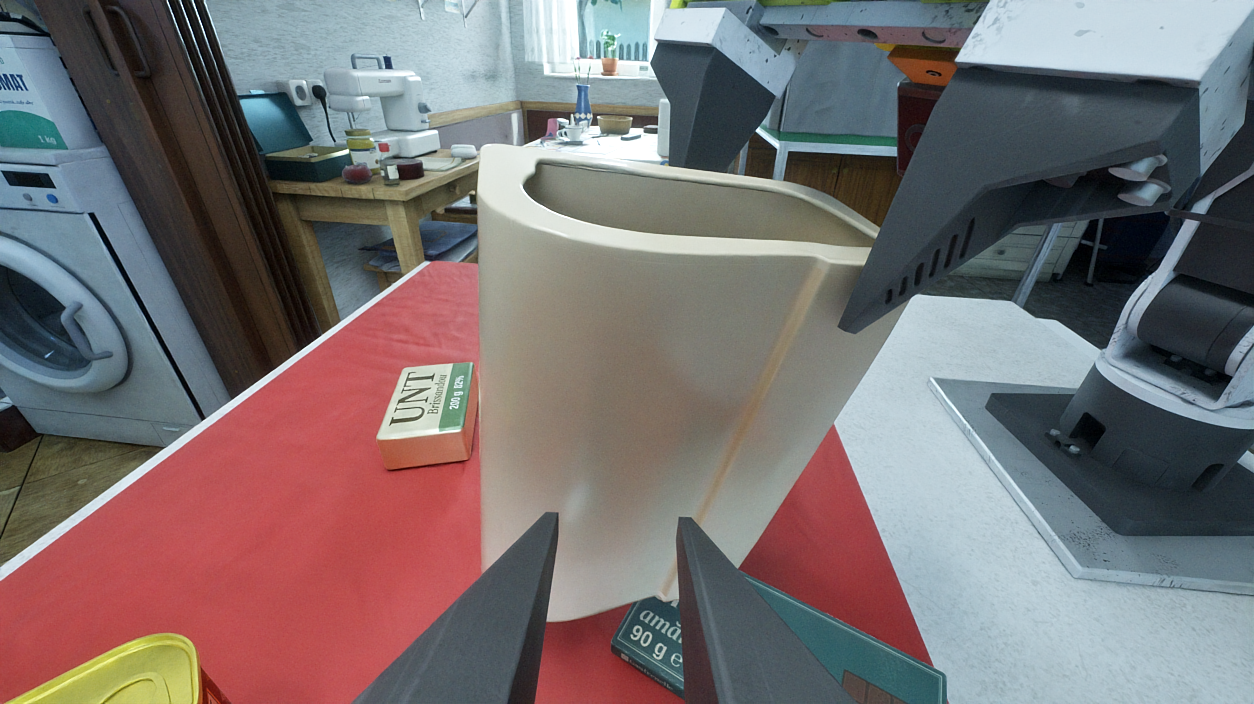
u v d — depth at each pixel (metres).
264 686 0.232
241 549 0.295
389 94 1.492
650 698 0.234
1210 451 0.315
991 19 0.091
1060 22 0.082
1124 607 0.285
